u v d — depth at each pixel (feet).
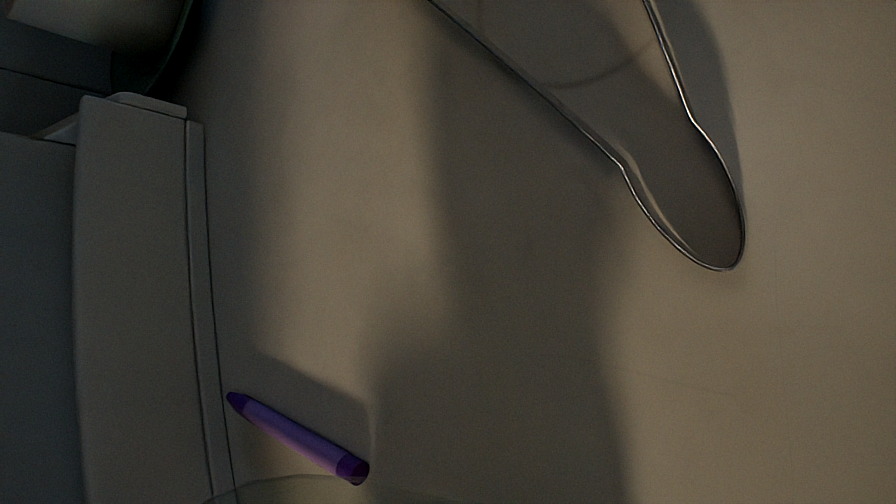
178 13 0.975
